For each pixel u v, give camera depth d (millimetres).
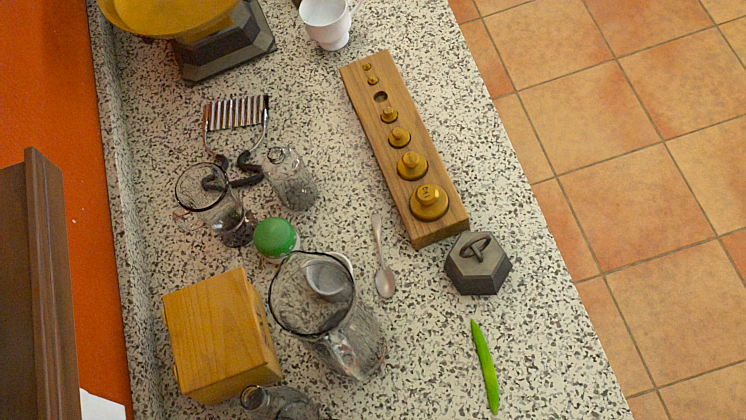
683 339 1792
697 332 1794
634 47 2192
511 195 1034
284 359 984
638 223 1944
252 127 1165
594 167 2039
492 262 937
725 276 1843
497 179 1049
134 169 1168
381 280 1008
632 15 2244
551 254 985
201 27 1011
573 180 2032
